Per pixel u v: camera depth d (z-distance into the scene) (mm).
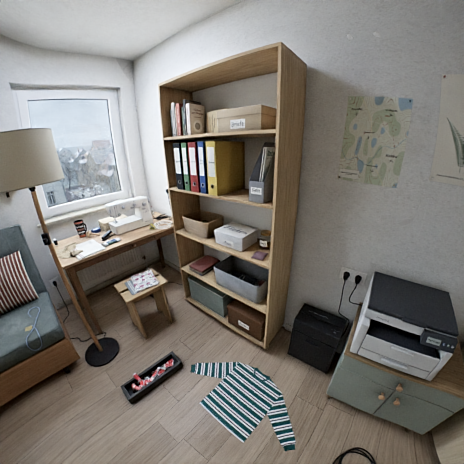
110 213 1599
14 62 1036
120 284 1497
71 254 1347
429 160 771
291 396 1133
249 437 913
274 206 987
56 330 1066
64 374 1129
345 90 886
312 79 956
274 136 1137
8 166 665
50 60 1199
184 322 1716
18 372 862
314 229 1234
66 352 1130
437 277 879
